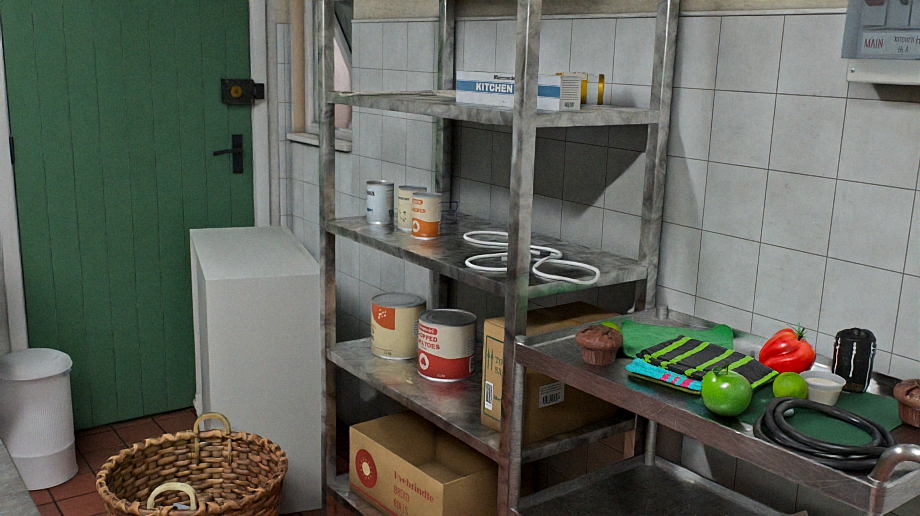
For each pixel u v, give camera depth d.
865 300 1.652
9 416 2.812
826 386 1.466
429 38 2.694
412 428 2.701
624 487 1.937
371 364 2.418
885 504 1.173
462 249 2.143
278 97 3.489
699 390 1.515
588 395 2.036
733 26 1.818
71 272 3.173
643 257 2.028
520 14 1.691
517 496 1.784
